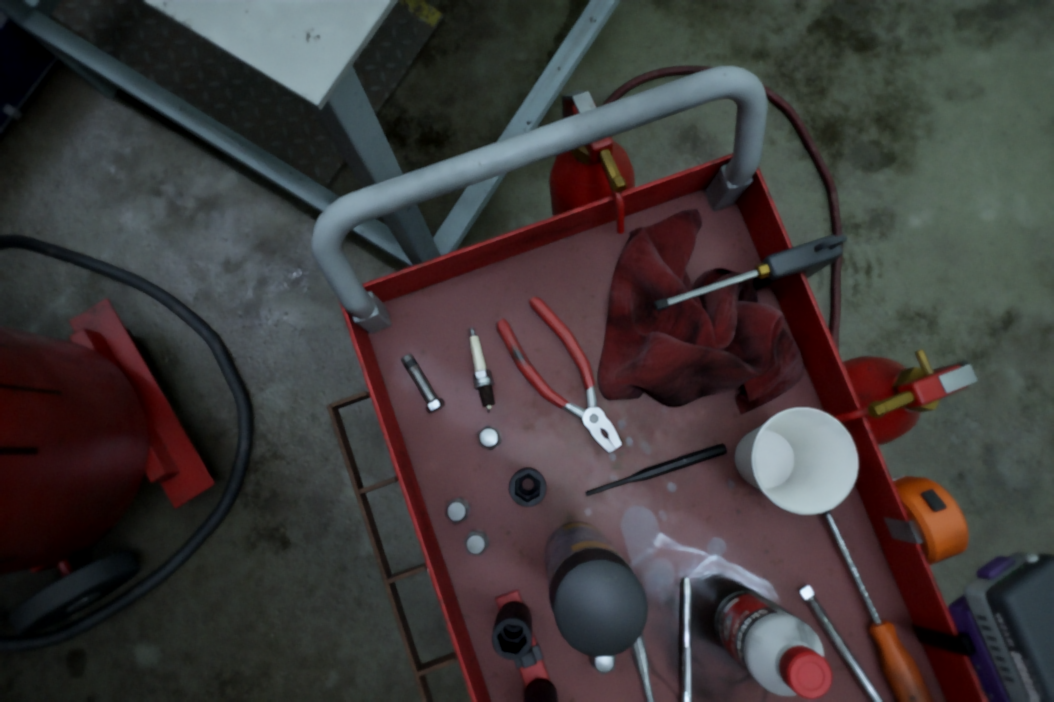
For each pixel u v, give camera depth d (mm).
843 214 1461
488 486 715
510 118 1493
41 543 1031
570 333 724
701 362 677
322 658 1346
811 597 687
